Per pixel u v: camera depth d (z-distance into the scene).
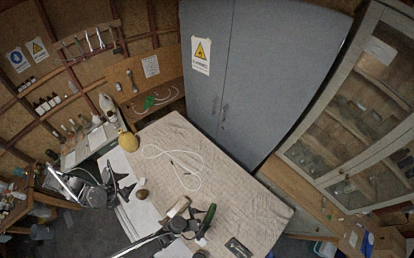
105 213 1.121
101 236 0.903
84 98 0.925
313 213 0.545
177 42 1.424
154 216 0.573
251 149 0.836
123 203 0.594
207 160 0.839
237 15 0.399
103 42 0.819
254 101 0.613
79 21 0.532
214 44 0.591
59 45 0.481
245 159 0.959
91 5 0.515
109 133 1.014
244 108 0.695
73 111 0.935
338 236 0.391
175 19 1.172
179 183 0.723
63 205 0.796
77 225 0.889
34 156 0.662
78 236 0.795
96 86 1.026
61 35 0.483
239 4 0.358
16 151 0.439
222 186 0.720
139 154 0.839
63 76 0.687
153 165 0.792
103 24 0.658
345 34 0.171
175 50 1.393
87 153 0.843
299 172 0.745
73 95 0.813
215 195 0.681
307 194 0.643
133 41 1.040
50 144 0.817
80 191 0.234
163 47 1.256
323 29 0.214
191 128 1.023
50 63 0.528
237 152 0.998
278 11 0.282
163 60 1.375
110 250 0.816
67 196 0.190
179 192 0.685
